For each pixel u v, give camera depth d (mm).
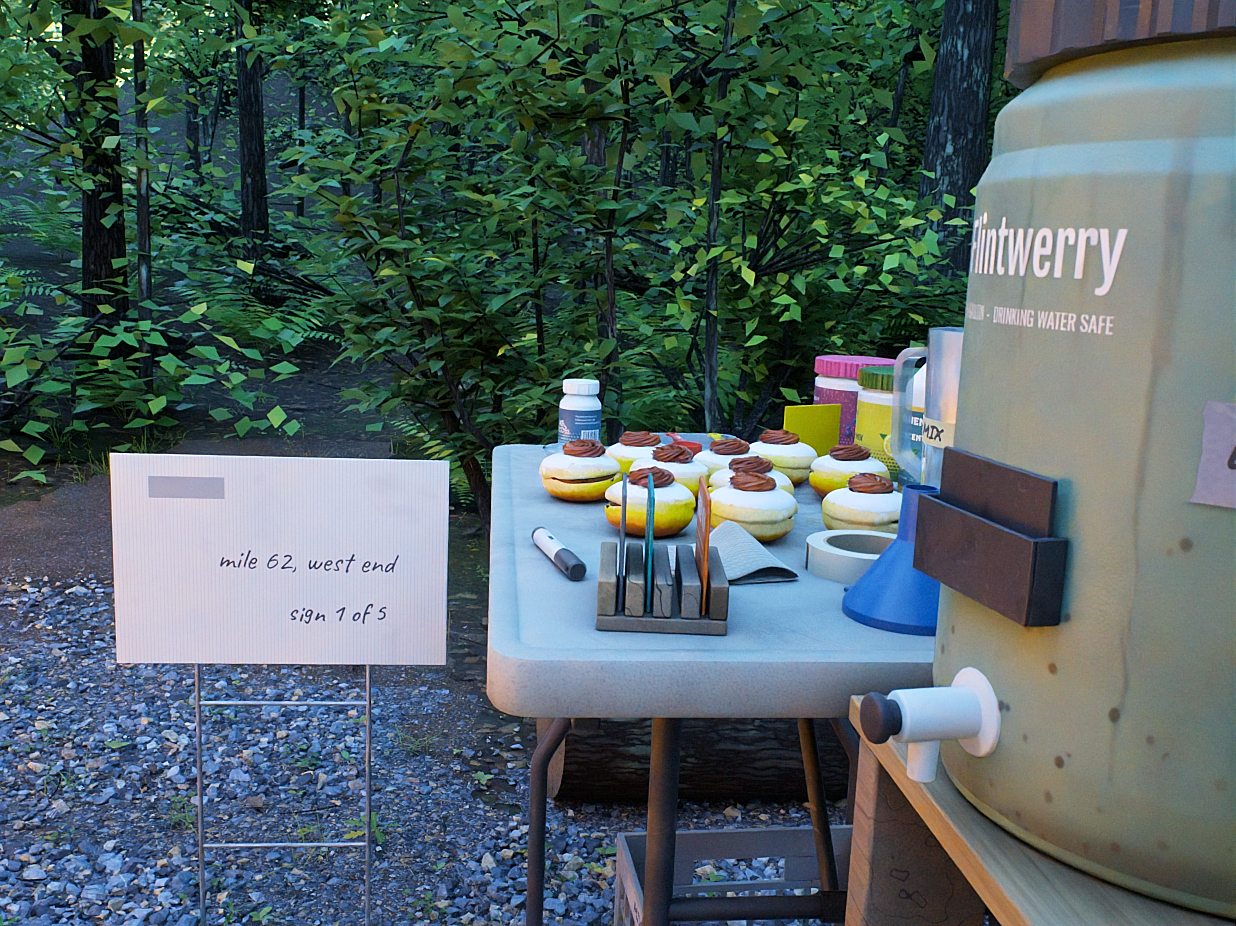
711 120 3920
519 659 832
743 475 1185
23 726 2487
